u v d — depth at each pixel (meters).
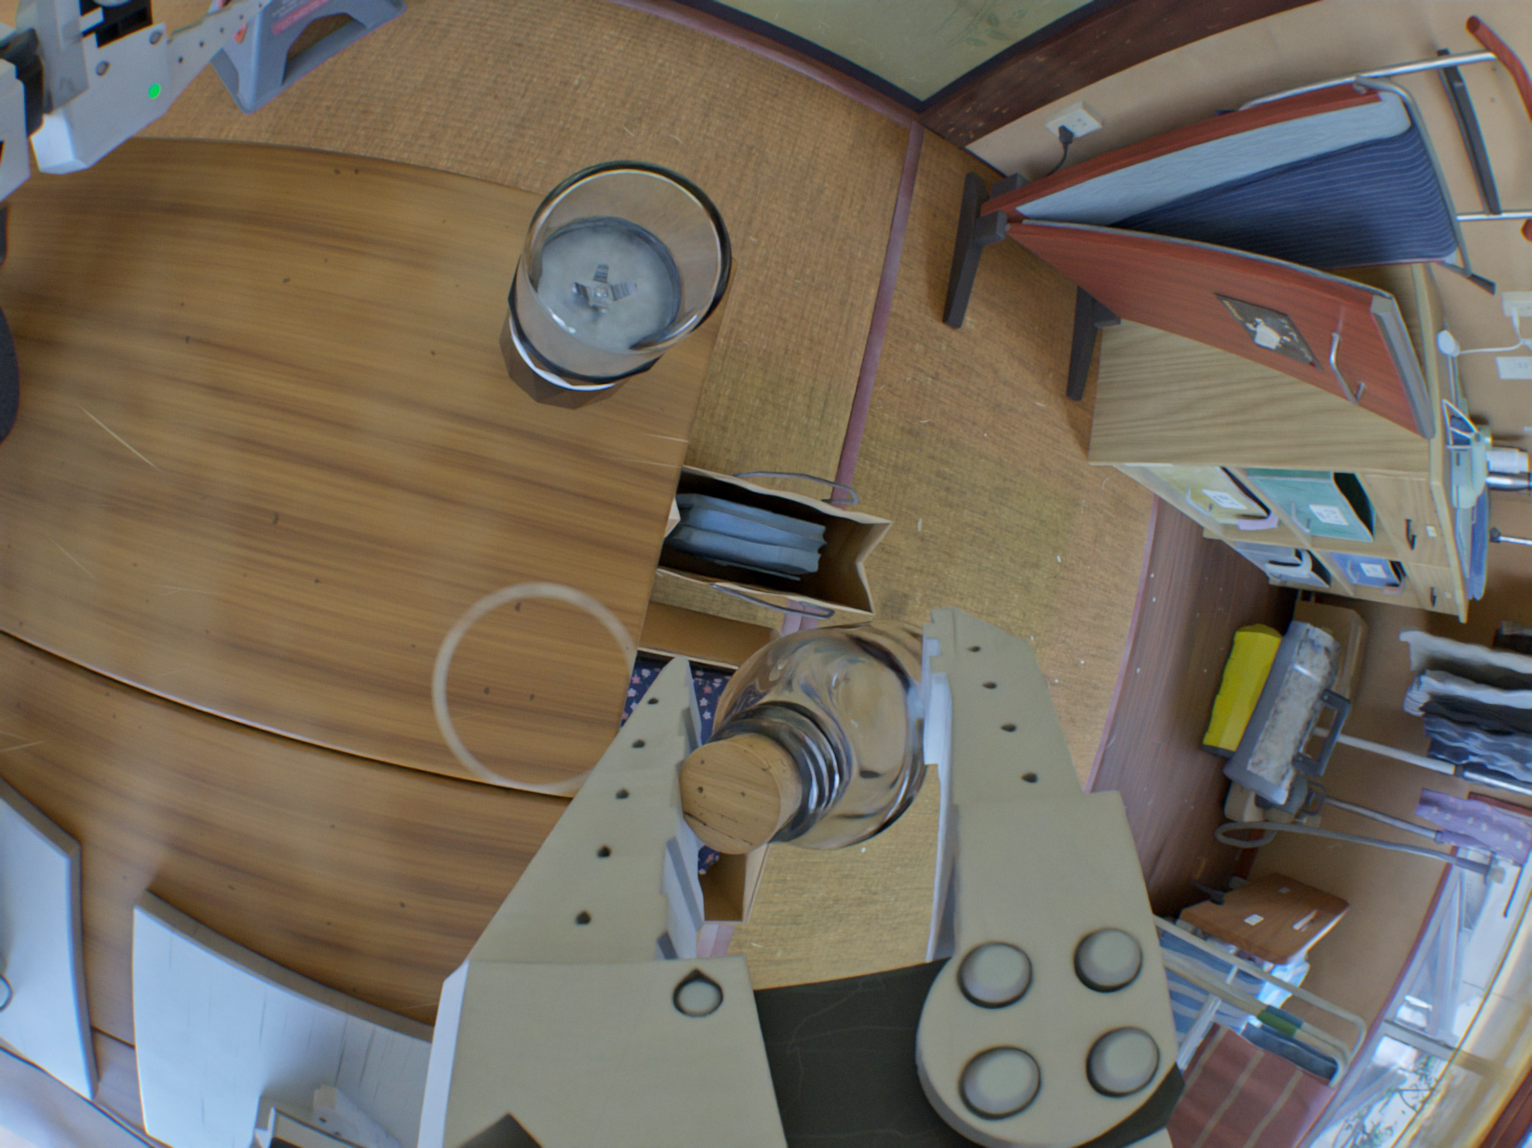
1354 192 0.471
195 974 0.155
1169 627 1.468
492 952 0.061
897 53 0.875
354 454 0.188
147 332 0.146
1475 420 0.909
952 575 1.159
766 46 0.910
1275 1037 0.808
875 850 1.167
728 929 1.066
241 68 0.535
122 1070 0.139
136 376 0.147
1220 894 1.433
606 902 0.067
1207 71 0.598
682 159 0.890
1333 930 1.445
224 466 0.168
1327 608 1.559
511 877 0.222
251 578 0.177
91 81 0.059
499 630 0.213
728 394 0.966
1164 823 1.602
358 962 0.199
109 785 0.152
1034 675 0.094
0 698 0.124
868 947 1.197
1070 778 0.073
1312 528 1.100
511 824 0.221
